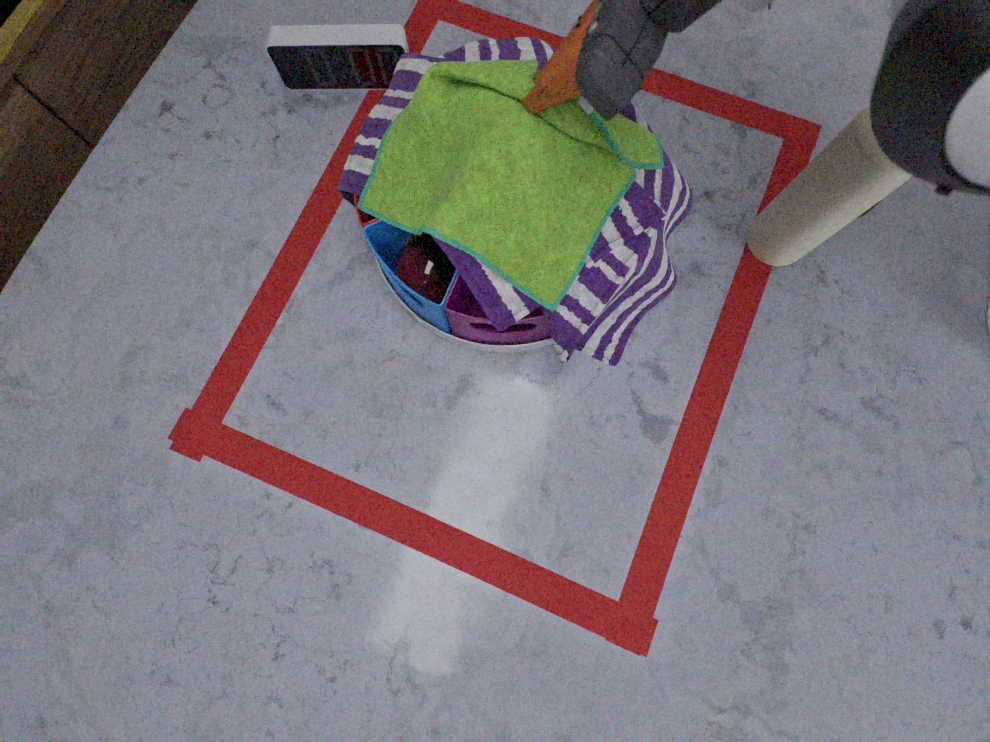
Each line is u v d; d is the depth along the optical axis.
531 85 0.344
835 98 0.585
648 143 0.434
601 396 0.508
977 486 0.493
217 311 0.523
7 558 0.469
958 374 0.517
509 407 0.505
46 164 0.649
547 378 0.512
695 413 0.505
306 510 0.482
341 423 0.500
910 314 0.530
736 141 0.571
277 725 0.443
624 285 0.444
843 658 0.459
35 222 0.665
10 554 0.470
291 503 0.483
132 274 0.531
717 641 0.461
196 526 0.478
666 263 0.464
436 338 0.519
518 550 0.476
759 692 0.453
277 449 0.493
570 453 0.496
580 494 0.487
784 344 0.522
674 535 0.480
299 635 0.459
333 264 0.536
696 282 0.535
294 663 0.454
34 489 0.483
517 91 0.349
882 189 0.395
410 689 0.450
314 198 0.551
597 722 0.446
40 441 0.493
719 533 0.481
